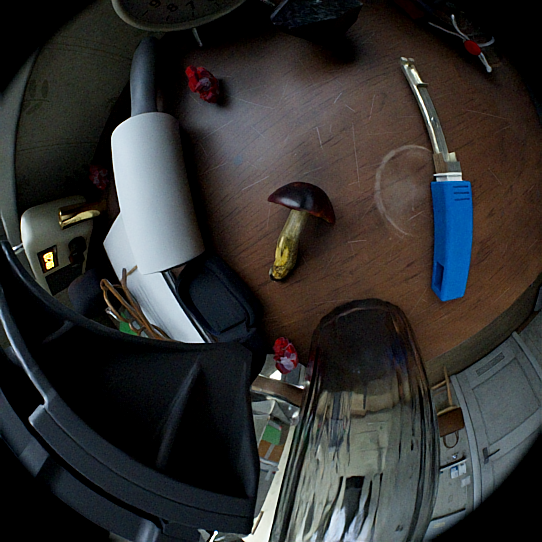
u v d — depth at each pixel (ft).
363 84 0.200
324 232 0.345
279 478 3.407
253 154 0.325
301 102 0.255
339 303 0.393
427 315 0.330
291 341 0.481
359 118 0.237
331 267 0.368
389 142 0.237
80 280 0.491
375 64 0.165
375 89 0.197
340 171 0.291
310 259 0.376
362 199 0.298
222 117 0.306
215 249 0.439
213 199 0.389
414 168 0.239
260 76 0.245
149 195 0.266
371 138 0.246
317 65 0.206
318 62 0.201
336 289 0.383
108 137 0.412
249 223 0.386
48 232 0.326
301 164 0.308
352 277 0.361
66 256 0.489
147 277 0.519
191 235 0.342
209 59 0.239
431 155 0.213
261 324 0.488
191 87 0.241
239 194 0.367
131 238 0.288
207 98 0.255
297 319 0.445
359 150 0.264
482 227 0.209
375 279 0.346
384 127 0.228
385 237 0.309
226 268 0.406
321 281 0.387
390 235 0.304
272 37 0.186
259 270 0.423
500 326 2.064
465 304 0.279
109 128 0.395
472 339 2.585
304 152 0.297
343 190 0.303
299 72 0.223
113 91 0.305
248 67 0.238
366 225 0.314
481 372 2.222
